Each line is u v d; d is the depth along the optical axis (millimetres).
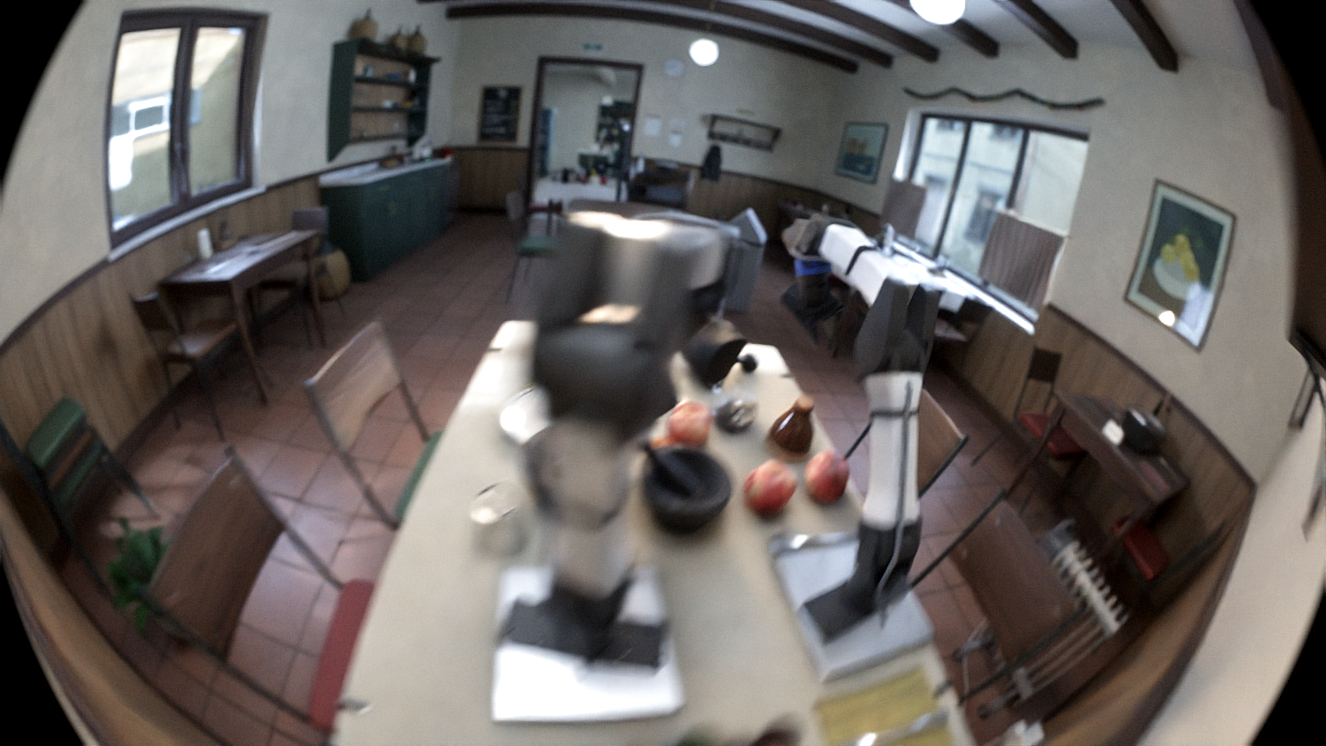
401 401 1914
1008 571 633
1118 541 990
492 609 476
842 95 5023
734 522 682
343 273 2743
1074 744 242
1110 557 1391
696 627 506
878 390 515
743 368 1114
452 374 2195
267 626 783
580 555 343
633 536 629
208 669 528
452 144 5183
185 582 290
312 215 2171
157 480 940
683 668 451
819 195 5868
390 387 1007
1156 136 1012
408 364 2199
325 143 2507
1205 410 899
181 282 1141
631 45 4748
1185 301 1040
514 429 759
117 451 804
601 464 276
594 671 417
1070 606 456
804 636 504
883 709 398
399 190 3328
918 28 2653
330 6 1786
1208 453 844
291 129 2016
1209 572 419
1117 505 1445
